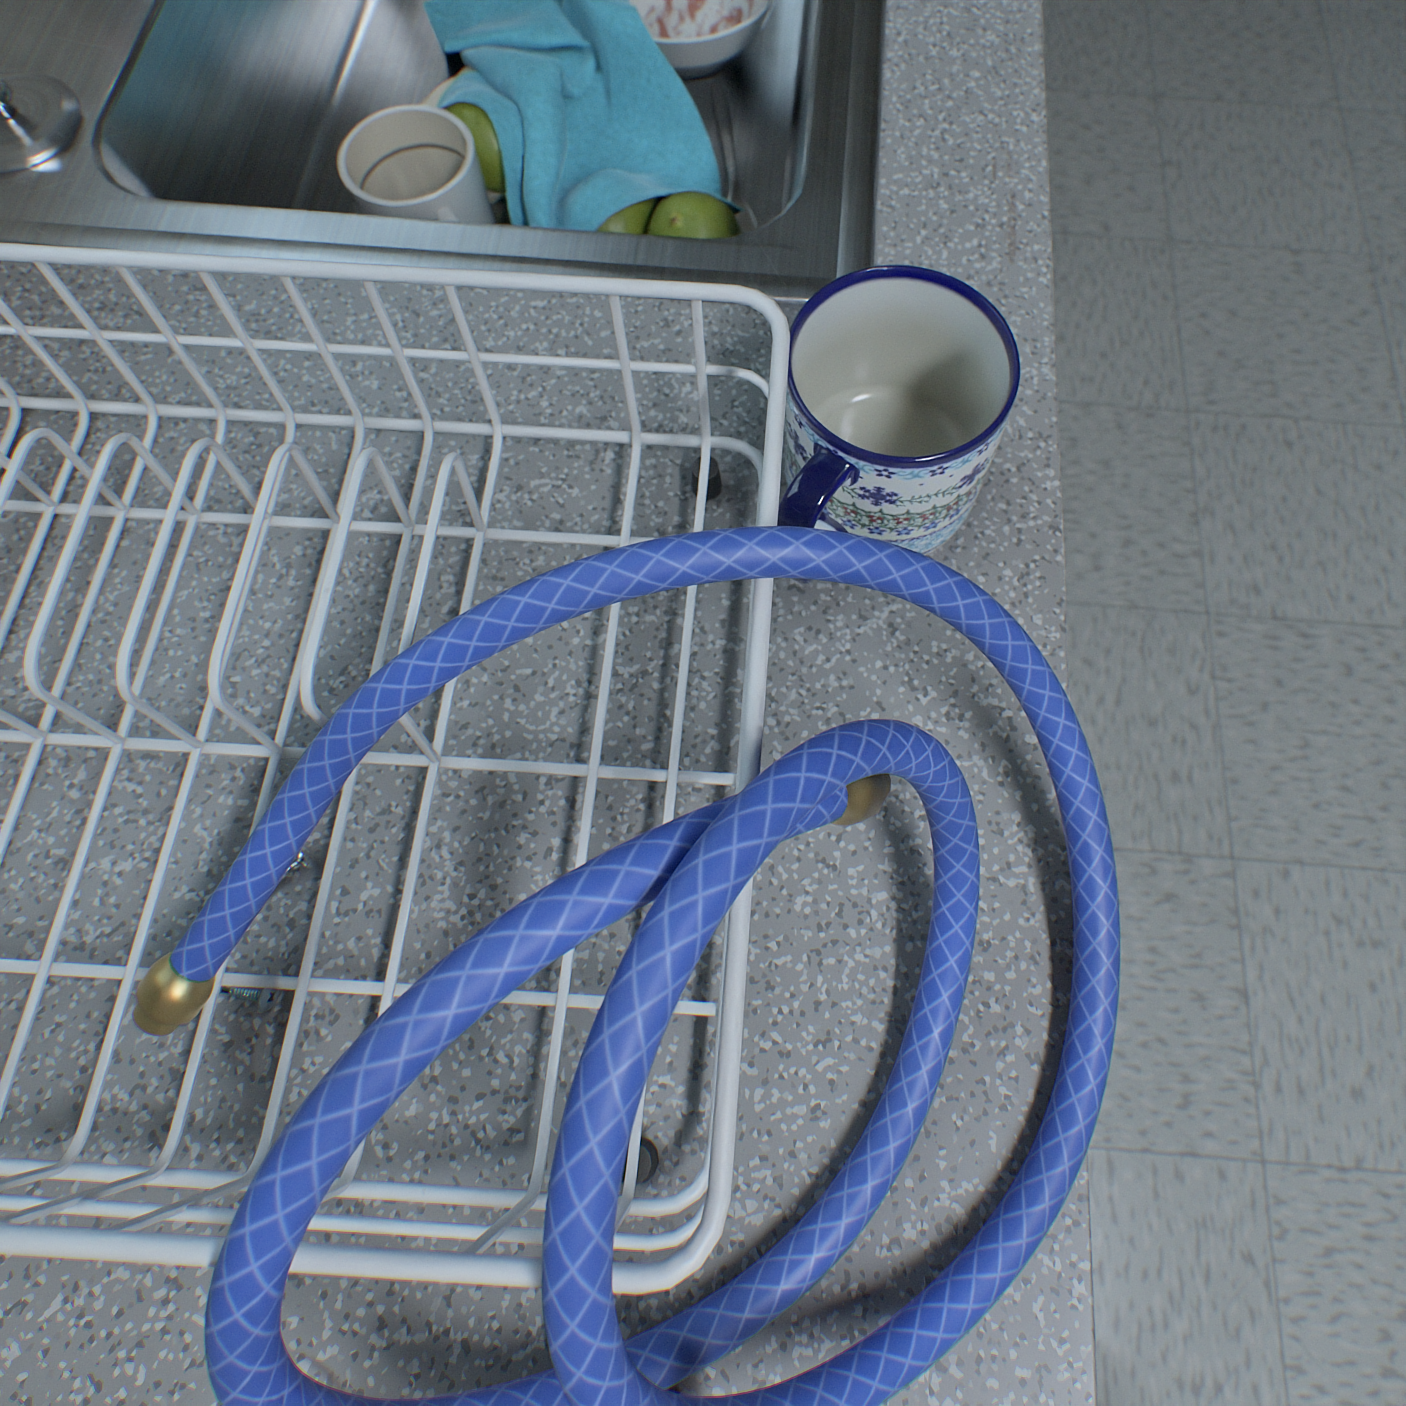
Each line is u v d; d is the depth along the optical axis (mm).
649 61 794
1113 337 1660
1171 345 1655
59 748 451
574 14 841
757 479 513
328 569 383
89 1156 388
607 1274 257
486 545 495
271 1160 253
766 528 348
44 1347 363
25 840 435
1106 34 1950
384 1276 272
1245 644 1446
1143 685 1418
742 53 874
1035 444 524
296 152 796
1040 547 500
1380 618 1466
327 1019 408
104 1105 395
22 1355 362
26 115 590
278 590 483
